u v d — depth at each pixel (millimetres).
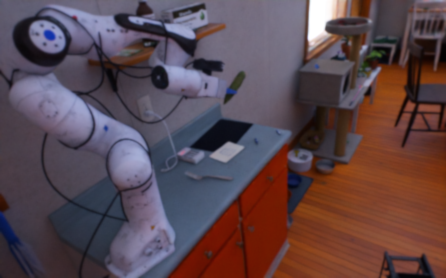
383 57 4677
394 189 2395
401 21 4777
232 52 1775
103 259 1001
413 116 2701
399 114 3071
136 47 1150
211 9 1541
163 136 1453
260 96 2187
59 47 670
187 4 1331
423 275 1478
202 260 1133
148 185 854
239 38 1803
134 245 927
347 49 3069
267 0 1971
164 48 958
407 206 2236
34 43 637
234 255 1356
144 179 784
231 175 1311
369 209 2241
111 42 825
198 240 1059
